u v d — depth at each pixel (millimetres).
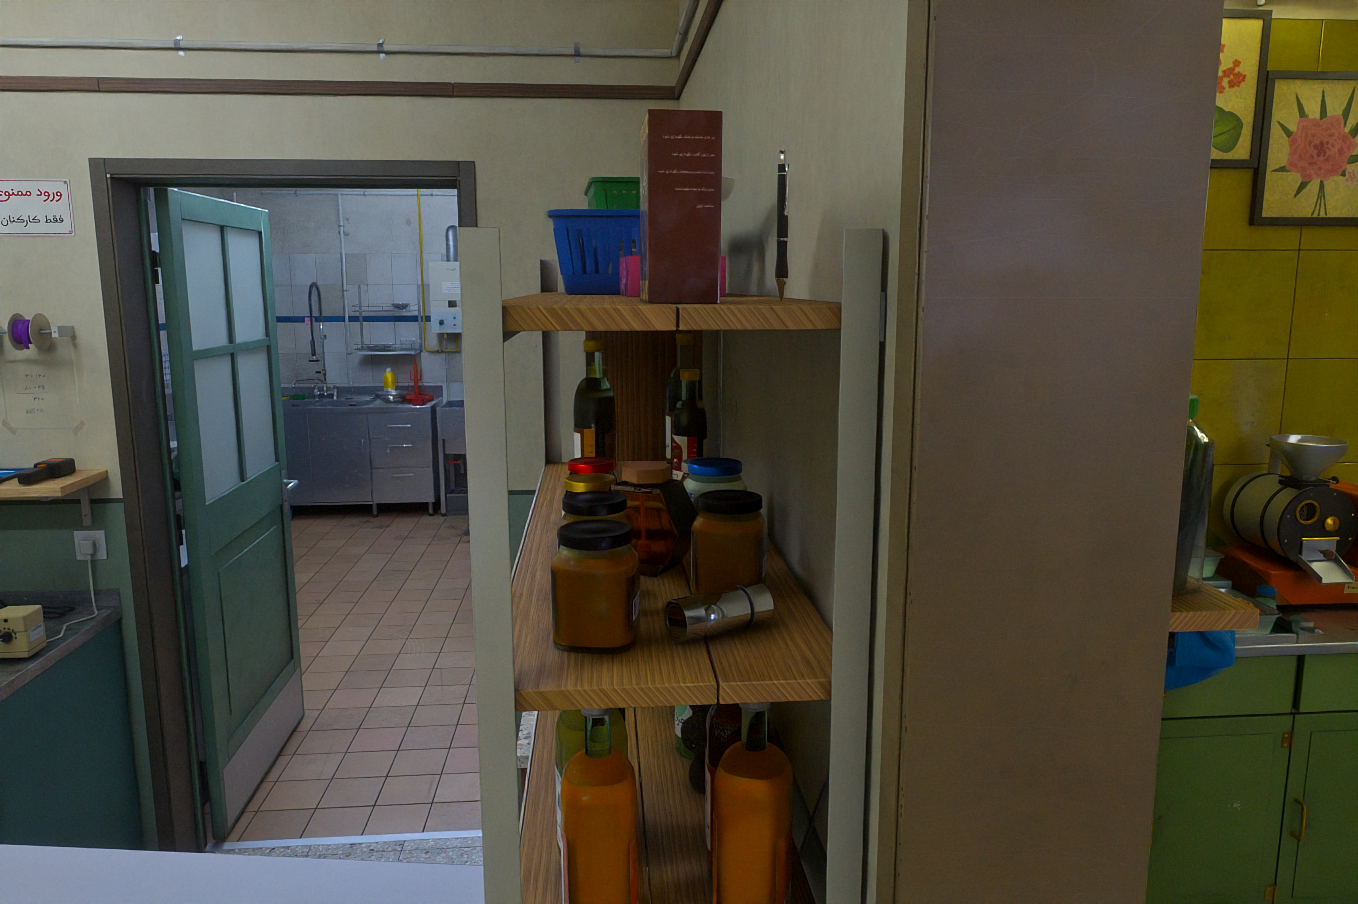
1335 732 2529
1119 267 677
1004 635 717
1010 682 724
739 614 904
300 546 6582
